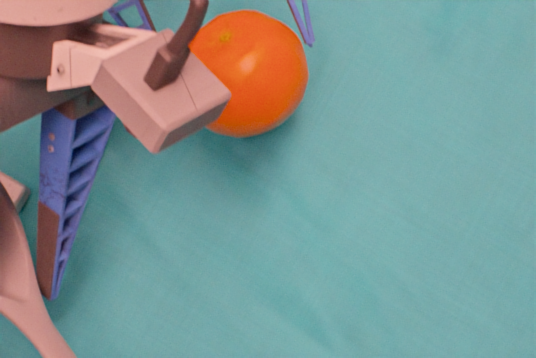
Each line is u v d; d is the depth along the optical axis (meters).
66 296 0.721
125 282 0.722
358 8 0.741
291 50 0.646
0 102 0.512
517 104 0.732
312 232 0.724
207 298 0.720
